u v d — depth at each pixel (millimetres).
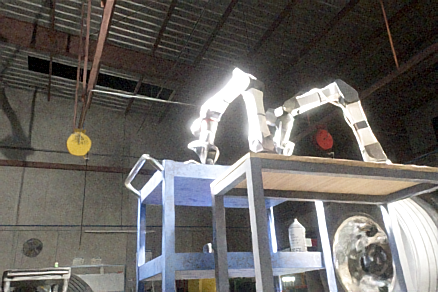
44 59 13423
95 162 15518
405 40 12400
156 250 15198
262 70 13890
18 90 15394
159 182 1590
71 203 14619
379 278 2911
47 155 14915
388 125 16258
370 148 1609
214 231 1424
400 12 11140
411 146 16317
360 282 2986
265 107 16361
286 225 14413
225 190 1407
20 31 11442
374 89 7462
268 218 2145
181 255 1422
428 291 2392
